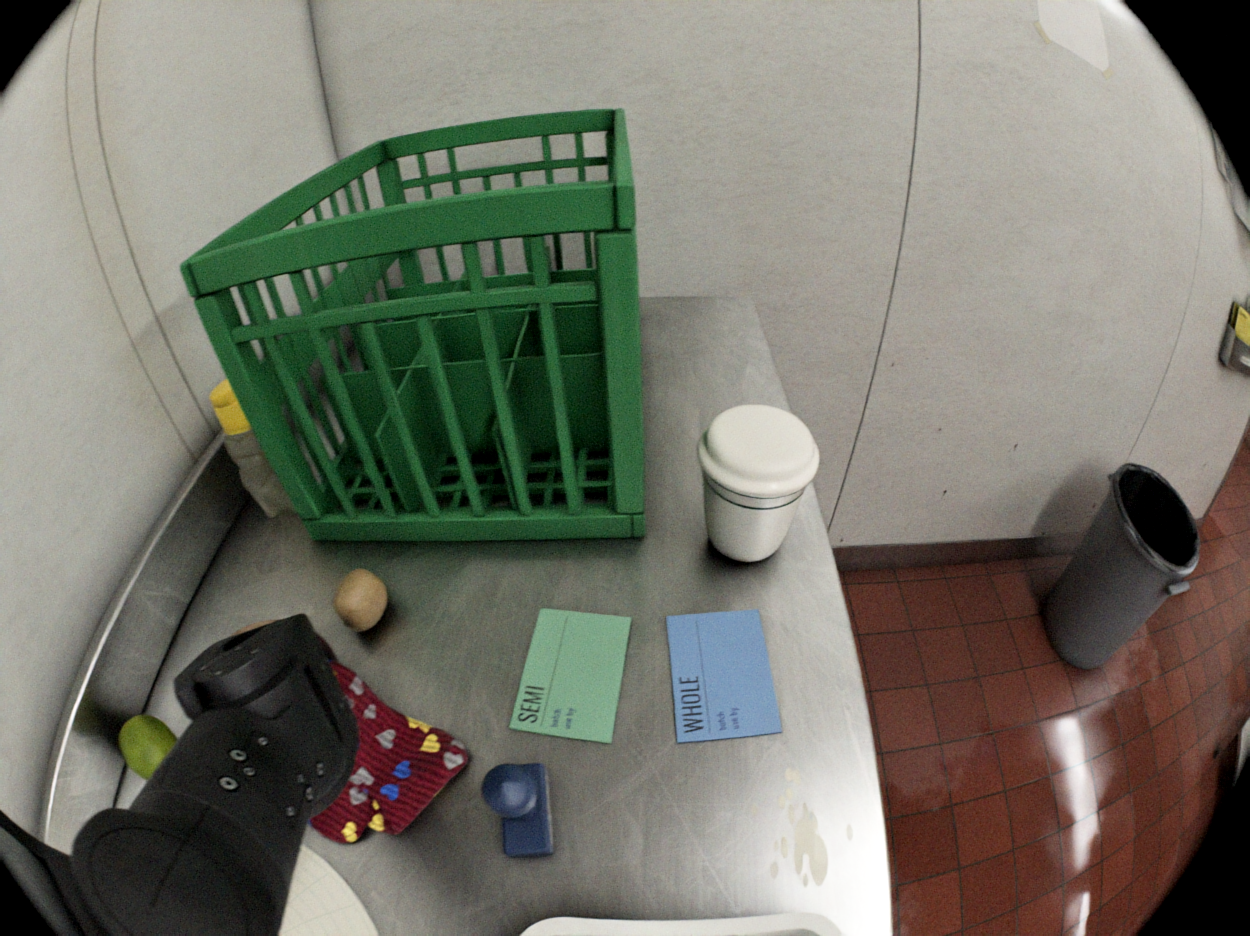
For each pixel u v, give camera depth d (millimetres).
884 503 1215
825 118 676
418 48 634
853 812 299
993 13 466
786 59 621
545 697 384
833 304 894
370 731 348
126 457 408
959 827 849
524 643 420
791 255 841
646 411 624
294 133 625
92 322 346
